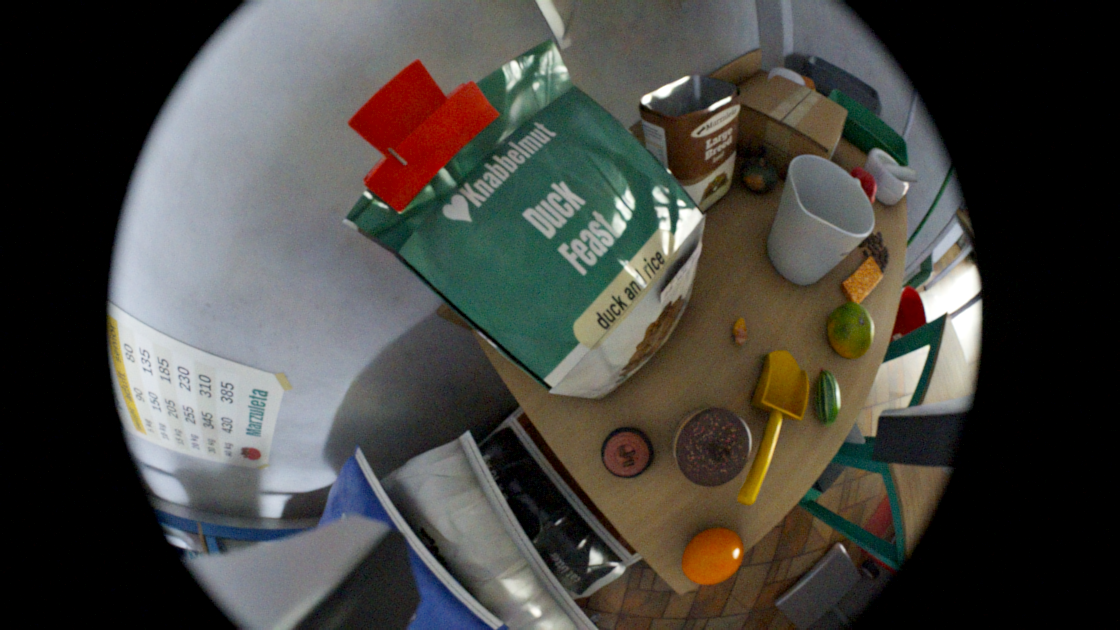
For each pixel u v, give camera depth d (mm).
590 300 171
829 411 170
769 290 280
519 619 195
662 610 606
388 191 121
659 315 206
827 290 231
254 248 166
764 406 223
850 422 162
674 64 313
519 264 160
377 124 89
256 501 326
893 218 149
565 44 219
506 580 242
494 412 883
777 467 204
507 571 254
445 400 635
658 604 634
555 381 182
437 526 275
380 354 404
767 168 280
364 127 85
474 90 110
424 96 95
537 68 122
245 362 214
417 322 417
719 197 343
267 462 318
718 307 310
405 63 156
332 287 276
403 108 93
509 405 921
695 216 174
